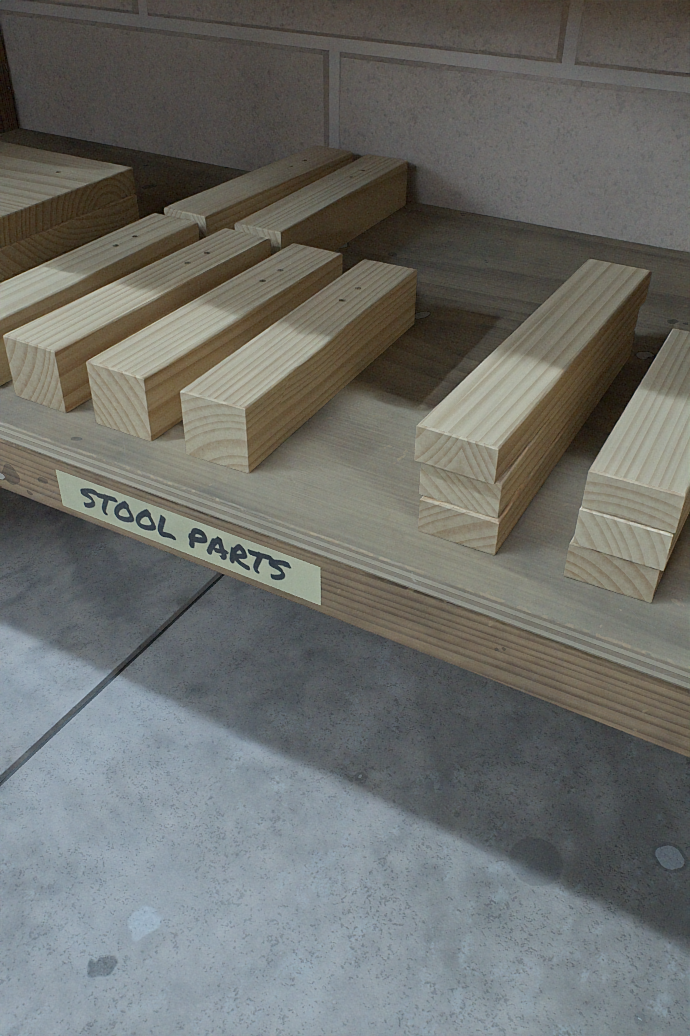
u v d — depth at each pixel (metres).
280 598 0.855
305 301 0.557
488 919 0.606
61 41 0.928
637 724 0.399
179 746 0.717
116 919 0.603
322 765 0.703
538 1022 0.554
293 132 0.852
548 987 0.571
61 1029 0.549
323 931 0.598
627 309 0.525
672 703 0.384
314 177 0.778
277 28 0.810
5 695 0.757
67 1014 0.555
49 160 0.717
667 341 0.474
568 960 0.585
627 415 0.414
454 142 0.783
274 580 0.469
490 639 0.416
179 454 0.491
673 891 0.623
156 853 0.642
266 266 0.600
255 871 0.632
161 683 0.769
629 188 0.733
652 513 0.375
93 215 0.683
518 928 0.601
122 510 0.502
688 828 0.663
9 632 0.816
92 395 0.504
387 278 0.586
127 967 0.578
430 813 0.670
